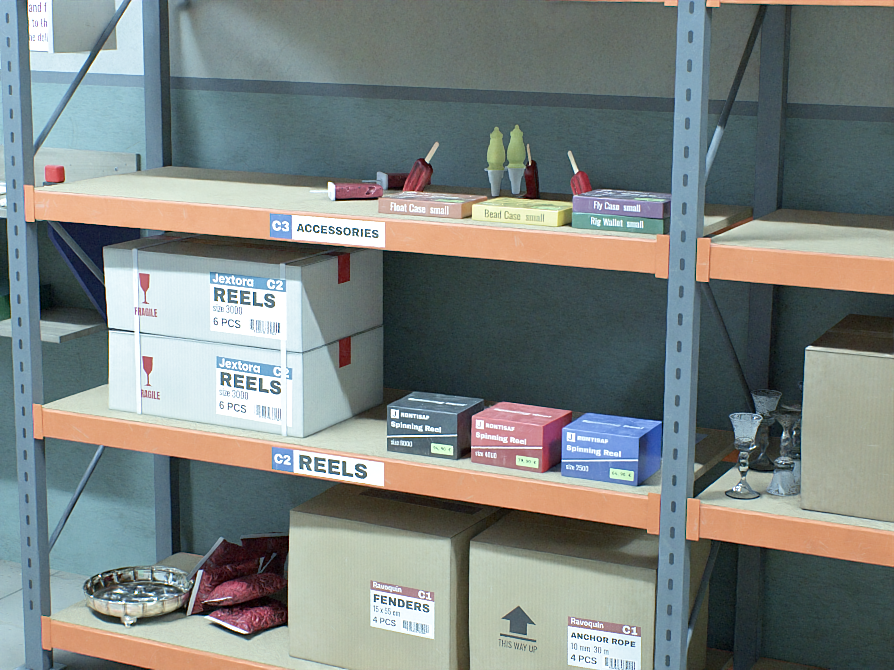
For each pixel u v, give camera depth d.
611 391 3.916
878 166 3.569
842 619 3.774
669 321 3.206
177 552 4.472
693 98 3.111
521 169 3.799
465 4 3.904
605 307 3.886
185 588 4.130
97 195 3.741
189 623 3.990
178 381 3.796
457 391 4.087
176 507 4.448
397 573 3.634
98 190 3.806
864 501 3.167
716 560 3.878
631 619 3.423
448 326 4.067
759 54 3.635
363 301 3.843
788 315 3.707
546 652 3.515
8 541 4.778
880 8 3.511
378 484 3.545
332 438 3.677
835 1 2.976
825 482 3.193
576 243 3.262
